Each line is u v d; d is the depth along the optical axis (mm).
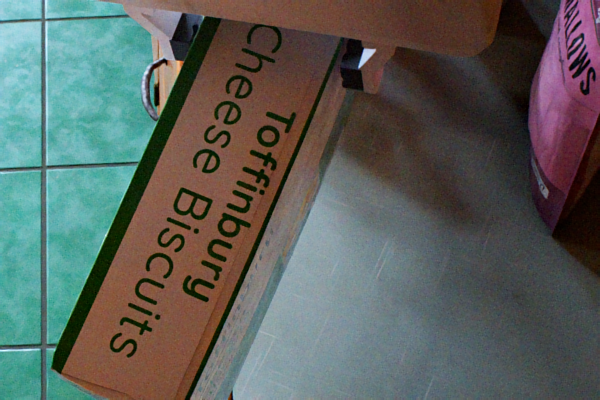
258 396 806
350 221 874
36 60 2176
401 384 800
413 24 470
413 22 469
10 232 1984
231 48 541
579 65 755
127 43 2181
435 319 824
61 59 2173
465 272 842
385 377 804
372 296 839
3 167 2055
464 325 820
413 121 918
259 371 816
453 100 926
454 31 463
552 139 815
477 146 900
